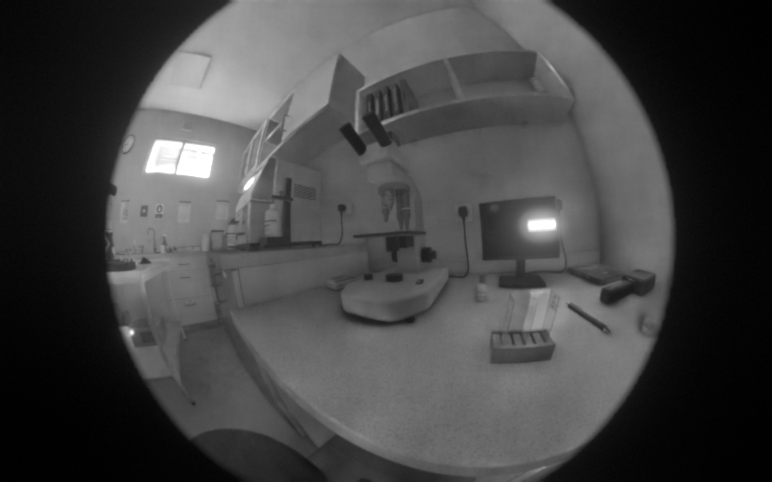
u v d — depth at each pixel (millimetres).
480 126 564
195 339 710
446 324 257
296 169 729
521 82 434
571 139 367
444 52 598
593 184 337
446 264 652
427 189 712
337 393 118
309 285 531
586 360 64
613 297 106
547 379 79
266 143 1104
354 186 906
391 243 397
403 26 702
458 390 113
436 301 371
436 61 457
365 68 882
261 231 574
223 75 666
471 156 612
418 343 211
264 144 1088
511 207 408
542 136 445
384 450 59
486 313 269
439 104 471
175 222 988
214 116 1207
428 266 688
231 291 349
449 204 668
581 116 263
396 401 110
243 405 382
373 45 850
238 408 340
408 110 544
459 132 627
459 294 398
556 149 420
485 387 107
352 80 760
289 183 669
